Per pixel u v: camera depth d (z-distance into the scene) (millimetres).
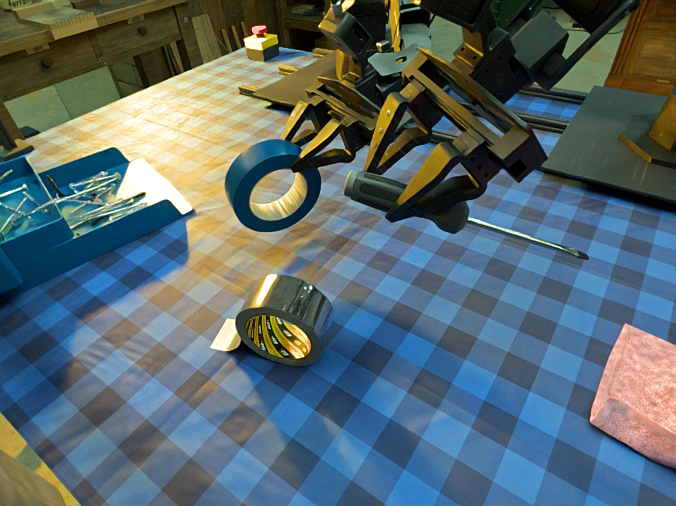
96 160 788
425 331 497
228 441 415
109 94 3077
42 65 1387
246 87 1038
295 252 612
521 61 304
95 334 523
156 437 422
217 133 909
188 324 526
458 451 394
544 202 663
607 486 366
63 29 1335
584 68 2898
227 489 382
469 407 425
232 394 452
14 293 579
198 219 685
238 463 399
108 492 387
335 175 757
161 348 502
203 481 389
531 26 307
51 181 715
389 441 405
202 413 438
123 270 606
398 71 520
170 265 608
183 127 940
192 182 769
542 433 402
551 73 315
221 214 692
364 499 370
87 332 526
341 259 596
